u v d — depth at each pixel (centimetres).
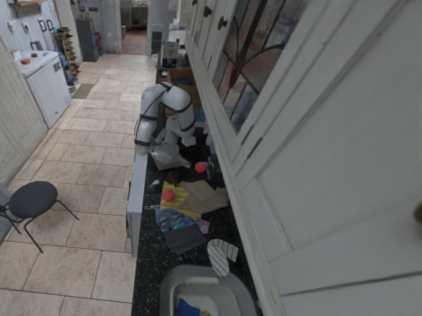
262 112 40.2
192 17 152.4
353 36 22.6
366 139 21.1
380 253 18.3
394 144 18.6
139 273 67.6
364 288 19.4
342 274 21.6
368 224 19.5
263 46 43.7
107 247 164.0
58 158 242.8
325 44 26.4
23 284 142.9
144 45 666.7
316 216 26.5
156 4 482.8
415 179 17.0
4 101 193.4
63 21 445.1
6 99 195.7
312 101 27.8
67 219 182.1
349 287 20.8
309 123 29.0
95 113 325.3
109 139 273.8
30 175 221.1
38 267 151.5
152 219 82.9
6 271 148.9
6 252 159.1
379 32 20.5
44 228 175.1
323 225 25.4
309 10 29.8
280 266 31.4
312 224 27.0
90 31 464.6
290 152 32.5
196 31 124.2
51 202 141.5
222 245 75.0
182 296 80.2
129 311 132.8
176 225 78.7
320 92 26.5
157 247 74.3
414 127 17.3
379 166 19.7
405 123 17.9
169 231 76.7
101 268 152.0
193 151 116.6
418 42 17.5
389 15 19.6
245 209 44.1
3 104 192.4
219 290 72.9
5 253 158.5
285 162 33.5
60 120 307.0
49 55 269.4
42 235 170.3
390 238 17.7
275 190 35.5
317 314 24.2
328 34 26.0
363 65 22.0
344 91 24.0
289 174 32.3
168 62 223.6
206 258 71.8
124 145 264.8
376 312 18.3
